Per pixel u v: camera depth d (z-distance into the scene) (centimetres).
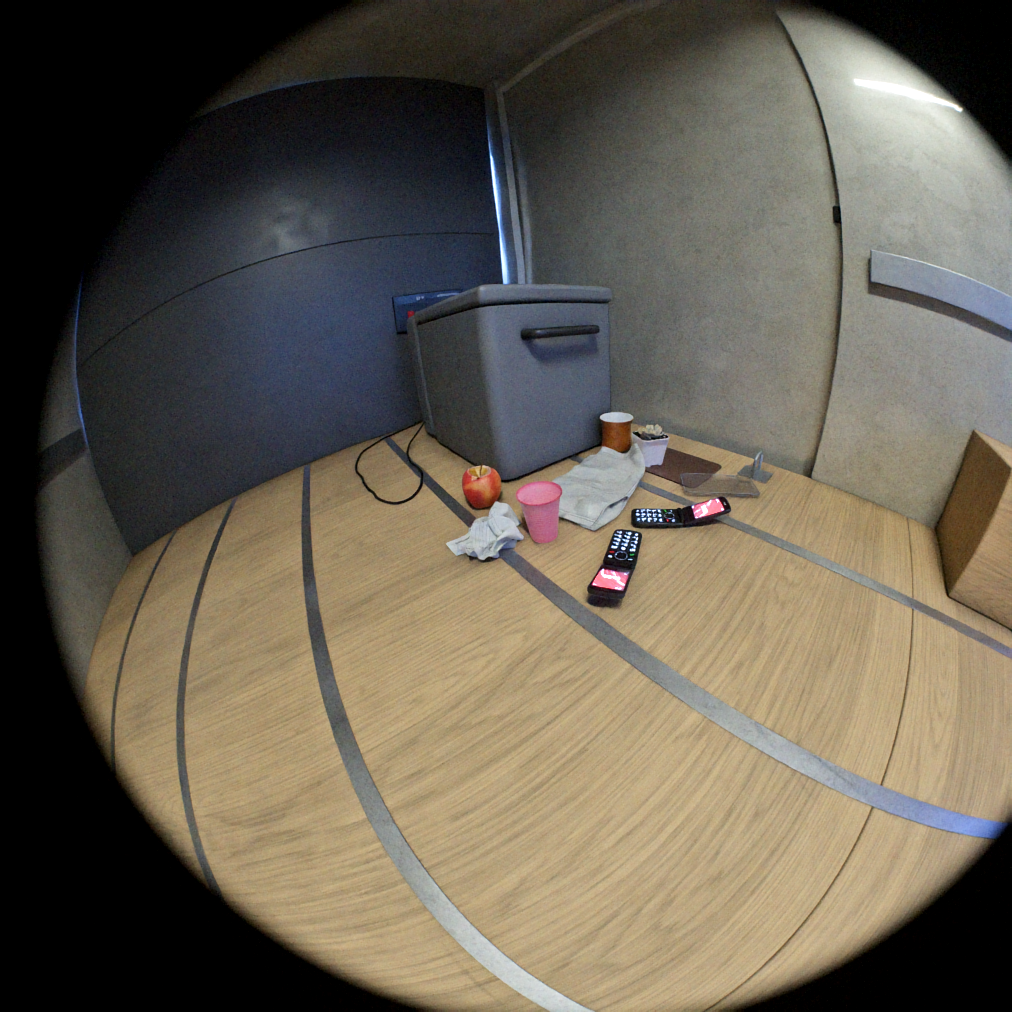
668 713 25.6
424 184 75.8
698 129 43.8
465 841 14.8
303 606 36.3
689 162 52.0
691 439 91.6
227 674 22.5
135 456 35.0
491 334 52.6
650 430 68.6
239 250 43.5
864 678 23.4
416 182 73.5
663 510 54.2
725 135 41.1
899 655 23.9
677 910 8.8
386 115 48.2
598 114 55.1
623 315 91.1
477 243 101.6
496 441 63.1
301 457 86.9
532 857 14.1
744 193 48.8
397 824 14.8
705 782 19.0
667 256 72.0
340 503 63.6
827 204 37.2
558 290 57.8
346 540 51.2
